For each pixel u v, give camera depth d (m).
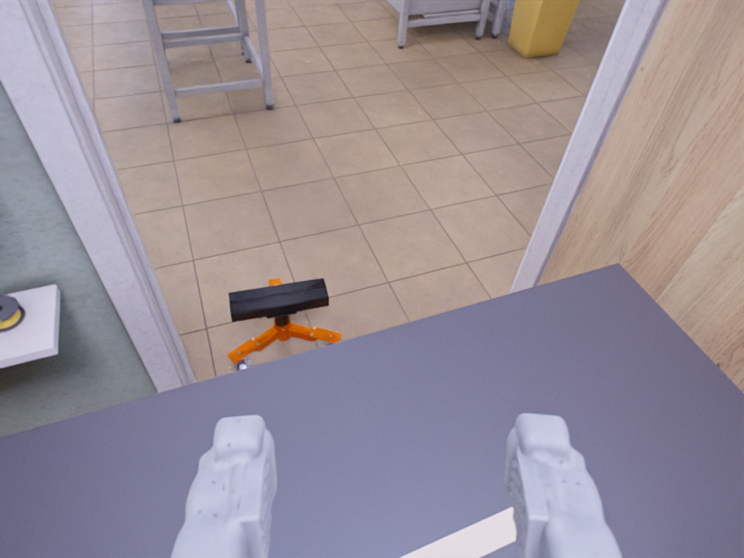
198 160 2.314
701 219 0.878
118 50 3.014
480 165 2.411
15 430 1.046
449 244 2.025
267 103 2.613
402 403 0.629
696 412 0.643
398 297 1.821
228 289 1.803
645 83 0.941
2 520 0.514
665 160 0.929
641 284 1.039
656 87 0.920
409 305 1.799
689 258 0.916
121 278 0.847
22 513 0.520
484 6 3.244
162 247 1.926
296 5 3.647
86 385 1.026
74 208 0.725
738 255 0.824
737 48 0.767
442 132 2.592
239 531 0.131
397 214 2.133
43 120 0.627
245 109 2.639
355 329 1.714
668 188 0.933
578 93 2.965
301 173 2.290
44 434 0.577
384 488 0.557
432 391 0.642
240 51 3.094
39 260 0.781
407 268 1.922
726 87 0.794
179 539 0.128
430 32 3.450
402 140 2.521
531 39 3.146
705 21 0.808
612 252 1.104
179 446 0.576
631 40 0.990
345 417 0.612
